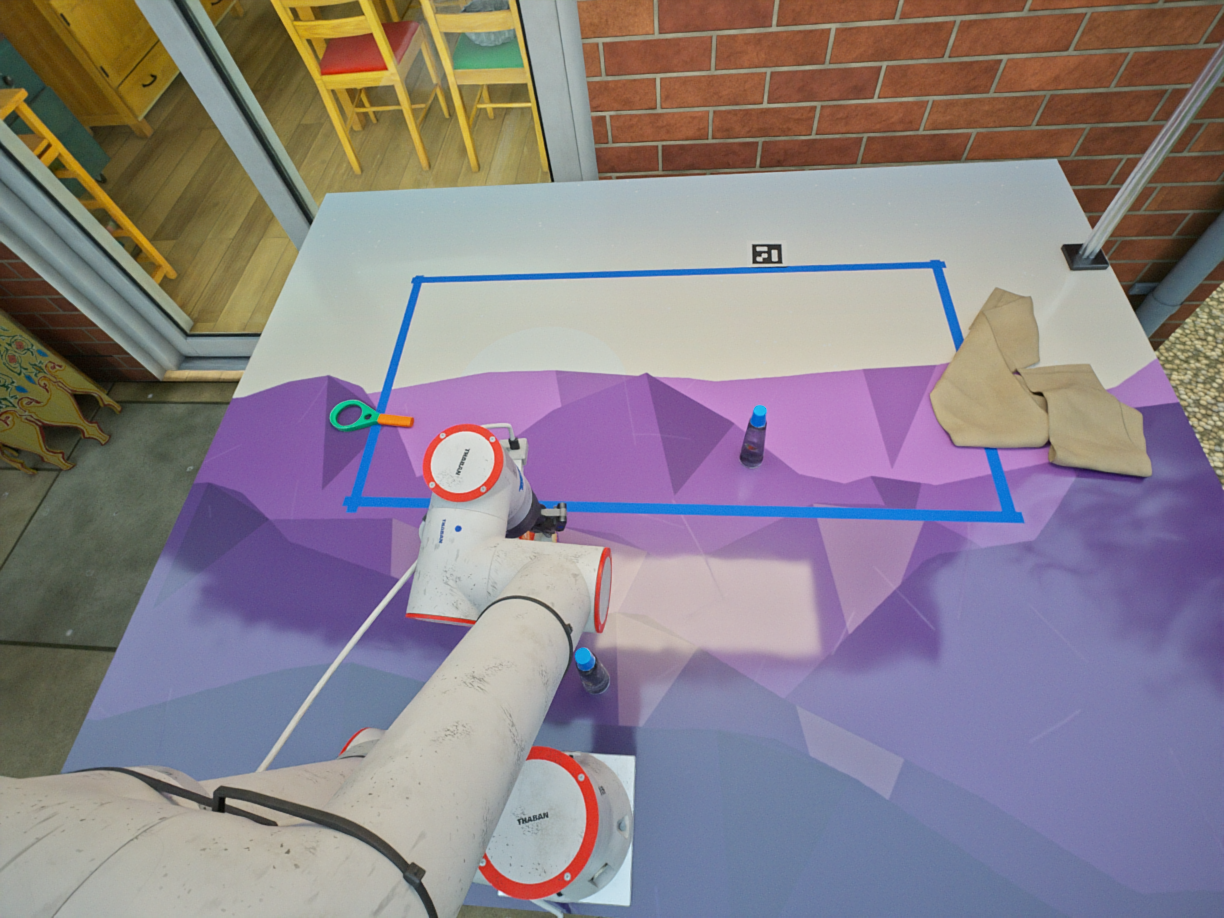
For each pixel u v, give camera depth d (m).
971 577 0.852
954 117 1.325
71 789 0.256
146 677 0.888
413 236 1.342
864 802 0.728
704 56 1.261
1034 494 0.906
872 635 0.825
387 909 0.228
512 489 0.645
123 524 2.098
